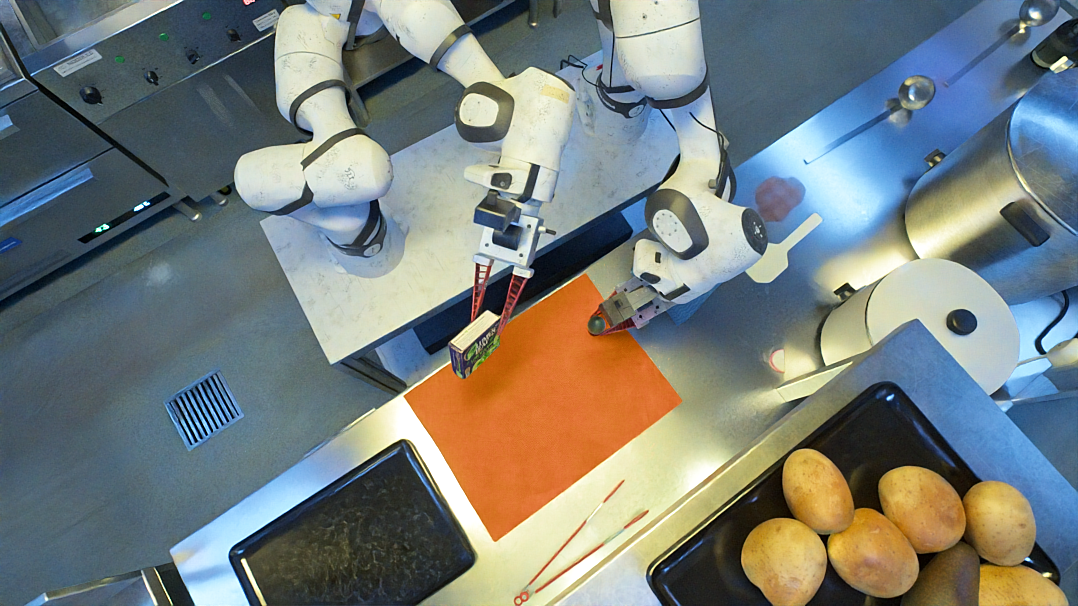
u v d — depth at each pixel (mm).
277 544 1009
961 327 886
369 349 1266
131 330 1990
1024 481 653
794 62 2341
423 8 879
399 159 1361
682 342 1126
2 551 1782
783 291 1159
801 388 1007
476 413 1082
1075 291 1165
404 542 1012
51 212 1682
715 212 816
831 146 1252
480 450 1062
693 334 1131
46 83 1387
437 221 1315
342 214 1057
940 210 1079
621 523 1028
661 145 1378
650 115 1403
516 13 2401
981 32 1351
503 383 1099
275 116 1892
